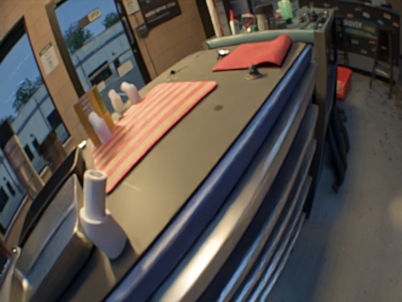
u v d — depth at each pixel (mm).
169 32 2074
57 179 302
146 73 2012
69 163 320
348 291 492
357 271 521
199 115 241
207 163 167
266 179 178
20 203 1071
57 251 152
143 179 190
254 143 185
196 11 2266
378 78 1318
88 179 107
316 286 616
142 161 218
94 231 109
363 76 1522
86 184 107
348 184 865
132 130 299
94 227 108
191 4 2171
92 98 313
